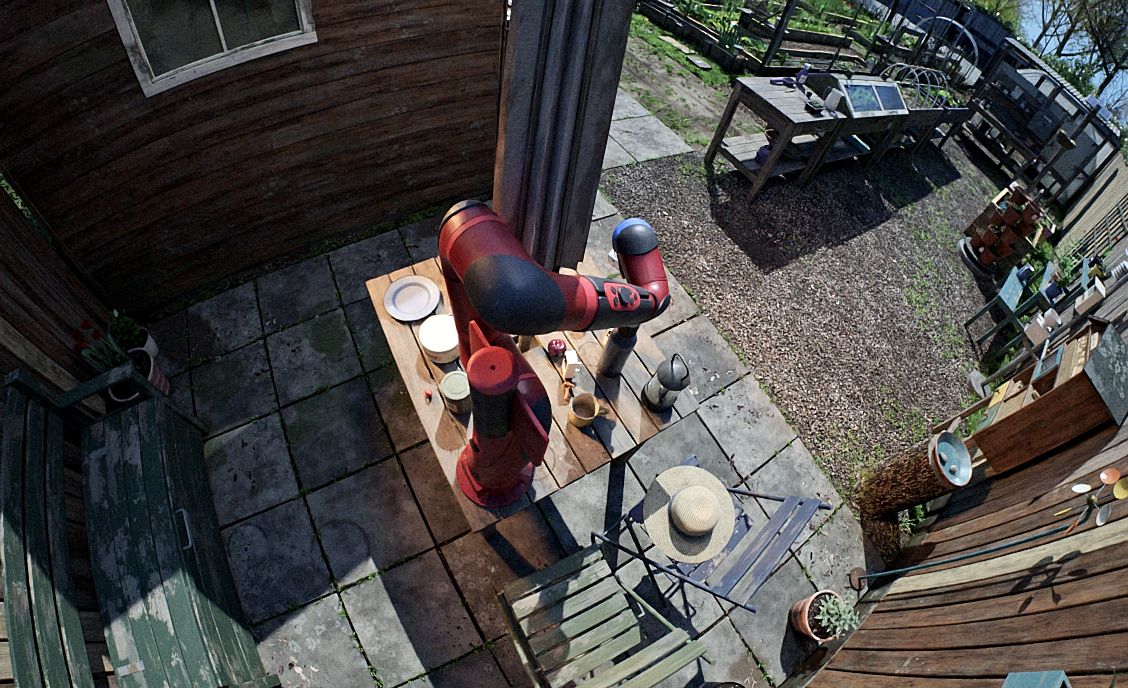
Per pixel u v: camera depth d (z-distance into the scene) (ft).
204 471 5.072
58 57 2.795
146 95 4.003
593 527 5.898
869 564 5.917
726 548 4.544
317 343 6.812
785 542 3.671
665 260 8.968
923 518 6.422
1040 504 3.712
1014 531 3.803
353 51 5.460
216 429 5.703
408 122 6.990
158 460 3.987
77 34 2.793
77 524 3.381
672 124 12.125
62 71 2.945
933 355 8.769
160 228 5.578
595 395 4.388
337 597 4.843
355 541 5.290
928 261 10.882
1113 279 6.080
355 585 4.987
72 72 3.056
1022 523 3.776
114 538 3.348
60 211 4.105
